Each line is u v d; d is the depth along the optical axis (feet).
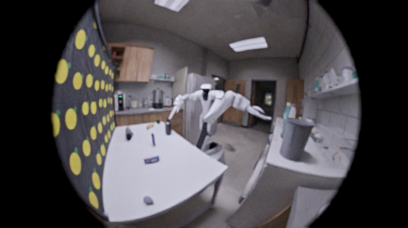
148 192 0.826
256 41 6.237
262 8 2.383
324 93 1.238
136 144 2.051
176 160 1.805
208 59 9.745
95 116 0.936
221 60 11.475
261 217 0.685
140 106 5.340
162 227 0.887
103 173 0.645
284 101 7.880
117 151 1.454
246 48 8.007
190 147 2.443
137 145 2.019
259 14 2.987
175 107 3.342
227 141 7.835
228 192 2.787
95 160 0.565
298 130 0.729
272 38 4.965
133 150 1.750
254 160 4.950
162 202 0.737
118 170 0.955
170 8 3.086
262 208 0.755
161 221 1.122
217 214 1.738
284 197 0.562
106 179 0.590
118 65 3.438
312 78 2.972
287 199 0.509
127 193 0.619
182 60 7.485
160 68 6.238
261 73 9.576
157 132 3.134
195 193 1.038
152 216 0.475
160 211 0.579
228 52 9.793
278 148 1.150
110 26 2.015
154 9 2.800
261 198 0.834
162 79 6.009
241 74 11.599
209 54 9.717
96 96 0.992
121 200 0.435
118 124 3.314
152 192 0.855
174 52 6.741
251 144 7.184
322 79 1.443
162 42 5.722
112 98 2.416
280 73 7.831
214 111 2.464
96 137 0.850
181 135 6.502
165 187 1.034
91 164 0.403
